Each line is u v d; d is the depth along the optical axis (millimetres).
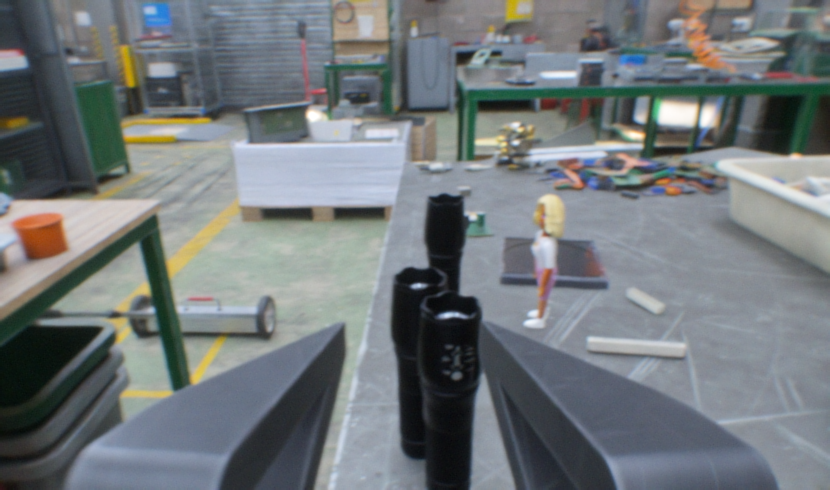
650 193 1019
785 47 3267
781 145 3991
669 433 77
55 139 4285
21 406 1043
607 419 82
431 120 4717
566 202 988
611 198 1004
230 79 8317
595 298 650
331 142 3670
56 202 1289
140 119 8122
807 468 402
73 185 4468
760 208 800
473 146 2966
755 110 4010
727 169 836
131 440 77
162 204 4188
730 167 838
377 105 6726
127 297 2756
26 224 994
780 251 765
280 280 2893
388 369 528
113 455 74
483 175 1172
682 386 493
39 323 1336
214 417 85
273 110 3651
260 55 8150
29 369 1374
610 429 79
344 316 2522
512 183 1110
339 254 3198
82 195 4473
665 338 567
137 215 1184
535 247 564
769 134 3998
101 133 4692
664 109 4808
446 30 7914
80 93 4409
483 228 867
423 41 7581
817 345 549
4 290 857
